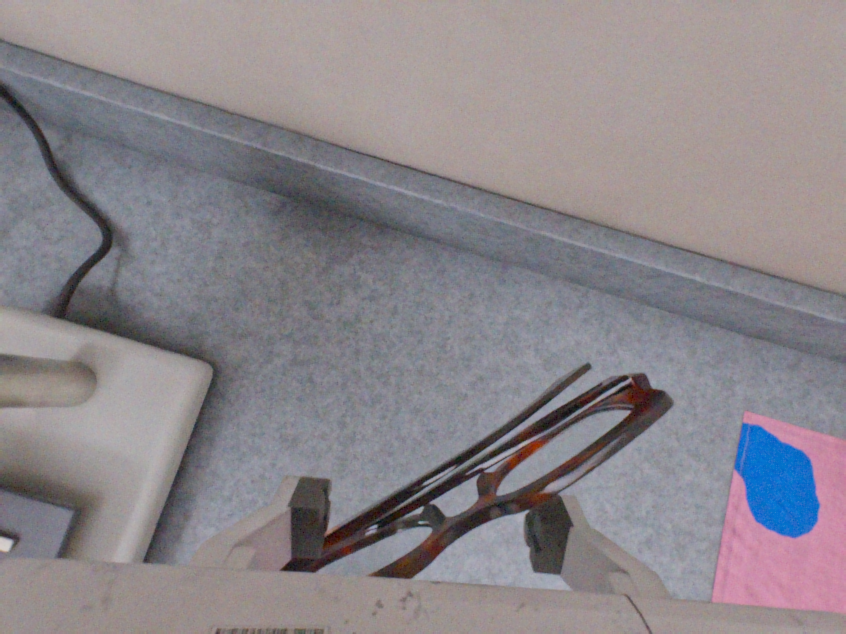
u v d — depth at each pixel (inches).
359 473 14.49
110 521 12.50
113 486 12.63
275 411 14.64
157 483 12.84
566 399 15.13
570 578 5.33
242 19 9.10
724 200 10.20
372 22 8.19
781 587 14.56
